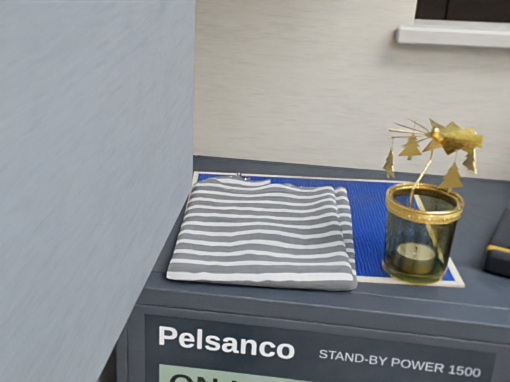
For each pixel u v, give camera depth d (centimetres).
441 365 67.3
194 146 102.1
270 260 70.8
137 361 71.7
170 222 52.1
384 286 70.2
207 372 71.1
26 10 24.1
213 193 86.5
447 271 73.0
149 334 70.2
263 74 96.7
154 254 47.6
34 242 26.5
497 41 89.2
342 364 68.7
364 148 99.0
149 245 45.8
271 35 94.5
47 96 26.5
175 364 71.2
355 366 68.6
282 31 94.1
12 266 24.8
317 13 92.7
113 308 38.5
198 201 84.1
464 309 67.1
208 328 69.1
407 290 69.7
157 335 70.1
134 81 38.6
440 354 66.9
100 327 36.3
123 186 38.2
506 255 72.2
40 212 26.8
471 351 66.3
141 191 42.3
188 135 56.3
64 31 27.7
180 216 82.9
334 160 100.3
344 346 67.9
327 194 86.3
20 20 23.7
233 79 97.5
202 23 95.1
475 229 83.1
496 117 95.1
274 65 96.0
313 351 68.6
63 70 27.9
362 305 66.8
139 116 40.3
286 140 100.0
